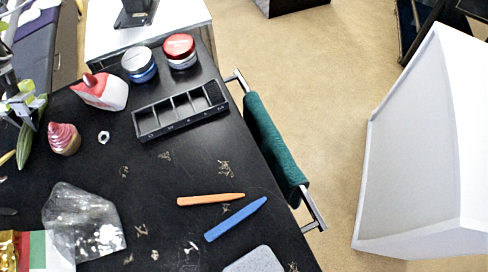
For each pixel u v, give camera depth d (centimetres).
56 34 133.3
